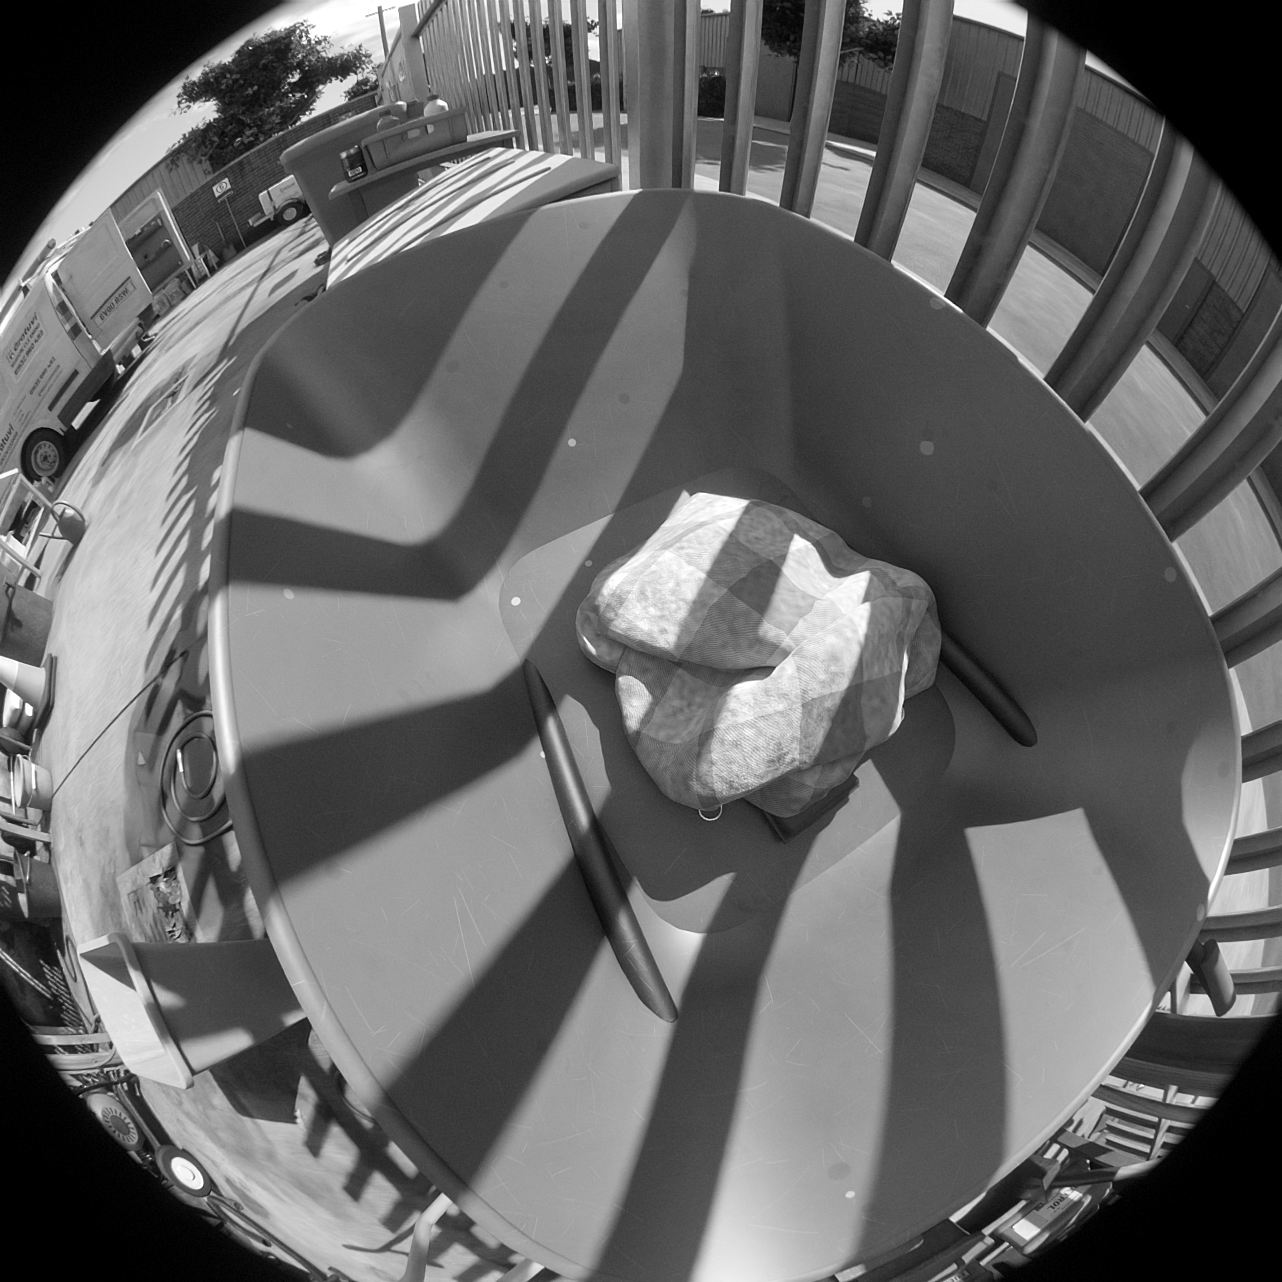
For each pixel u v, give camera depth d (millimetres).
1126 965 108
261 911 111
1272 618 116
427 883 191
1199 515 185
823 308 367
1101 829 208
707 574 340
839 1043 194
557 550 445
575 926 264
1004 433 276
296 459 266
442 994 150
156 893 495
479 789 276
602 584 366
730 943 307
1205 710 157
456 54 605
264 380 255
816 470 454
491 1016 161
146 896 507
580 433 437
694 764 294
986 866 260
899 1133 111
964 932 222
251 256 2746
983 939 207
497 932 207
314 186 693
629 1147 134
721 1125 156
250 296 1796
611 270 389
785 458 474
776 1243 62
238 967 391
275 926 111
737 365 454
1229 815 105
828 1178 100
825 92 231
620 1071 186
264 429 239
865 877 315
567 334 400
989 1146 69
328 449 311
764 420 474
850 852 338
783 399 453
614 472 457
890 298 305
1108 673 247
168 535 911
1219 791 123
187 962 291
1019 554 300
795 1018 228
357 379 336
